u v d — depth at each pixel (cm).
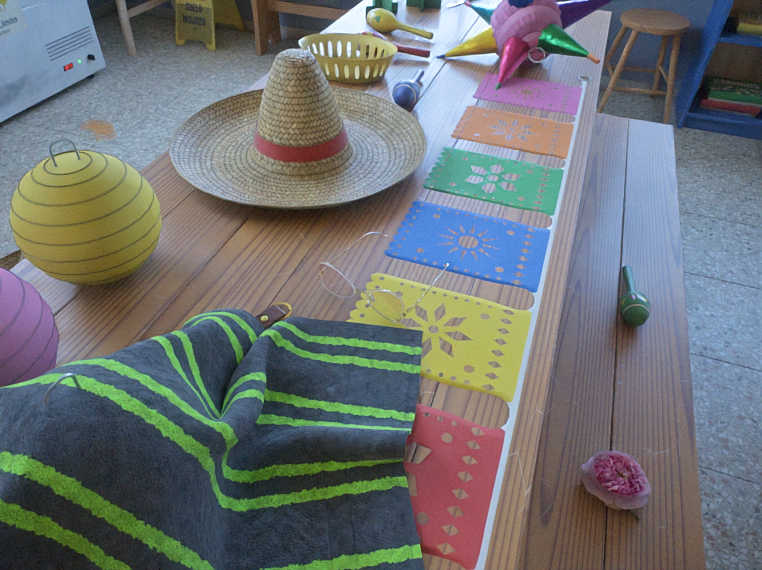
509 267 83.6
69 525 40.0
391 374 67.7
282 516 54.3
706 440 148.7
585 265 130.1
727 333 177.9
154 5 342.1
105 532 40.8
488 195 97.8
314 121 96.1
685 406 101.5
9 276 58.9
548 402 101.3
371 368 68.2
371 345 70.9
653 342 112.8
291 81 93.0
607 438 96.1
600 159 166.5
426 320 75.1
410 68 138.8
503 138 113.3
